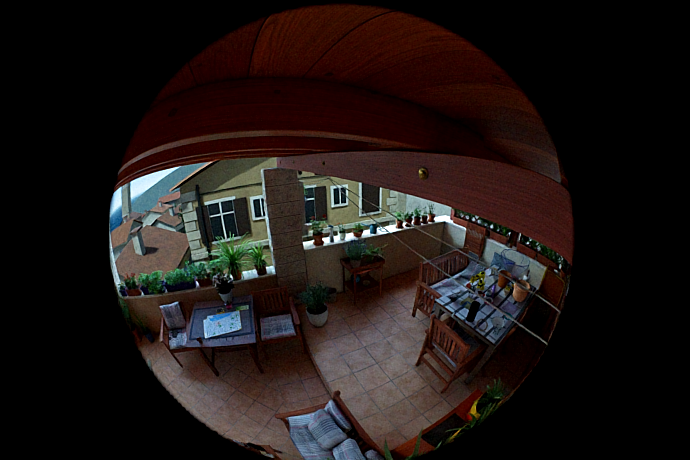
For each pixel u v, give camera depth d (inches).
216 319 90.75
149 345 78.63
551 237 9.62
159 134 9.76
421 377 77.91
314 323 112.67
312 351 98.24
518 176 12.16
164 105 8.67
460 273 126.52
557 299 55.63
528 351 63.94
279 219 113.42
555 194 8.42
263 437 50.96
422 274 109.31
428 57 7.77
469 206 18.06
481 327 65.17
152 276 90.61
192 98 10.15
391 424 55.75
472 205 17.70
